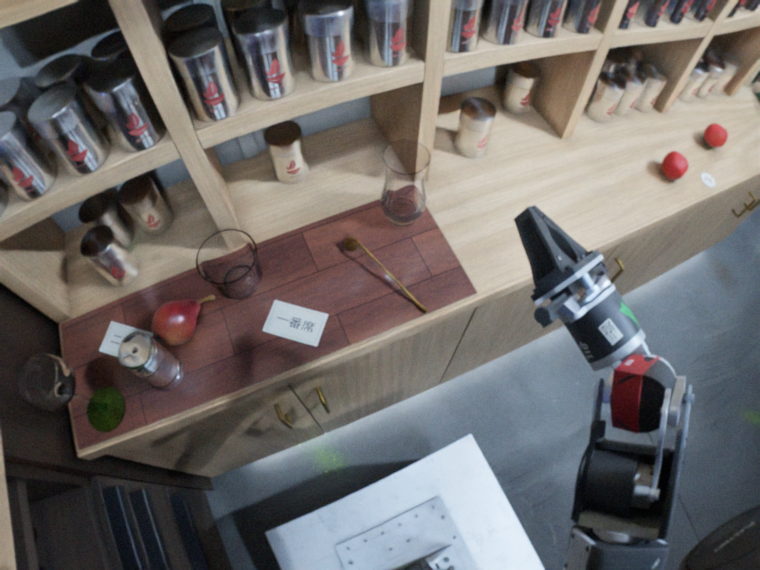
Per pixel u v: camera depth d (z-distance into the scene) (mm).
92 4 473
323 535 785
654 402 330
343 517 800
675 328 1457
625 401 345
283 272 744
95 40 518
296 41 571
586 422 1325
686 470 1235
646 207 809
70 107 421
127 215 807
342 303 719
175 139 519
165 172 799
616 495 324
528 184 827
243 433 913
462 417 1344
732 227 1429
